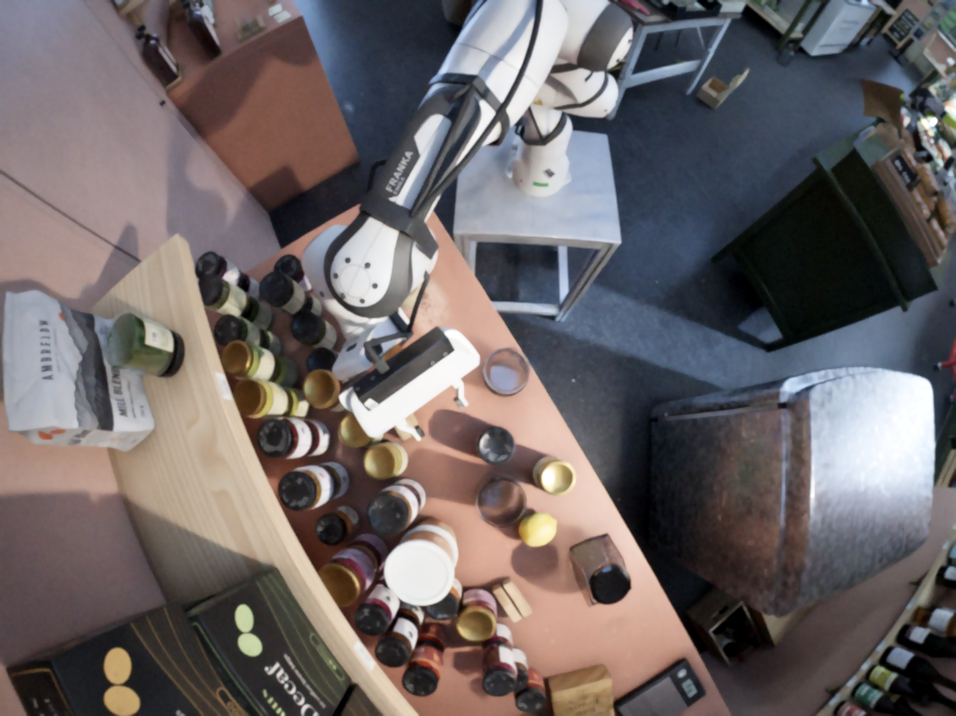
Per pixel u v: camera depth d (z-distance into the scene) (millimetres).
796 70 2322
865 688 480
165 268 397
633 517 1555
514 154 960
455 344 553
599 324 1750
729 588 871
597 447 1627
